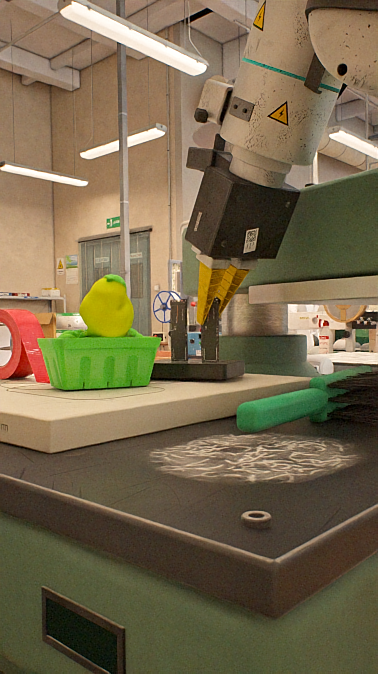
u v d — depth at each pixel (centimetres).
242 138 54.7
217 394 53.9
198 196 59.6
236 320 92.7
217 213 57.5
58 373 56.7
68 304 904.9
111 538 28.0
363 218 58.7
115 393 54.5
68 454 40.5
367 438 44.5
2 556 35.4
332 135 607.3
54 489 32.0
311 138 54.8
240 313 92.2
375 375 59.7
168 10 679.7
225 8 654.8
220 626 23.9
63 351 54.9
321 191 63.2
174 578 25.3
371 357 178.0
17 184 876.8
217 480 33.3
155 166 766.3
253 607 22.4
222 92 56.4
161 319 366.8
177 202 741.6
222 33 761.6
